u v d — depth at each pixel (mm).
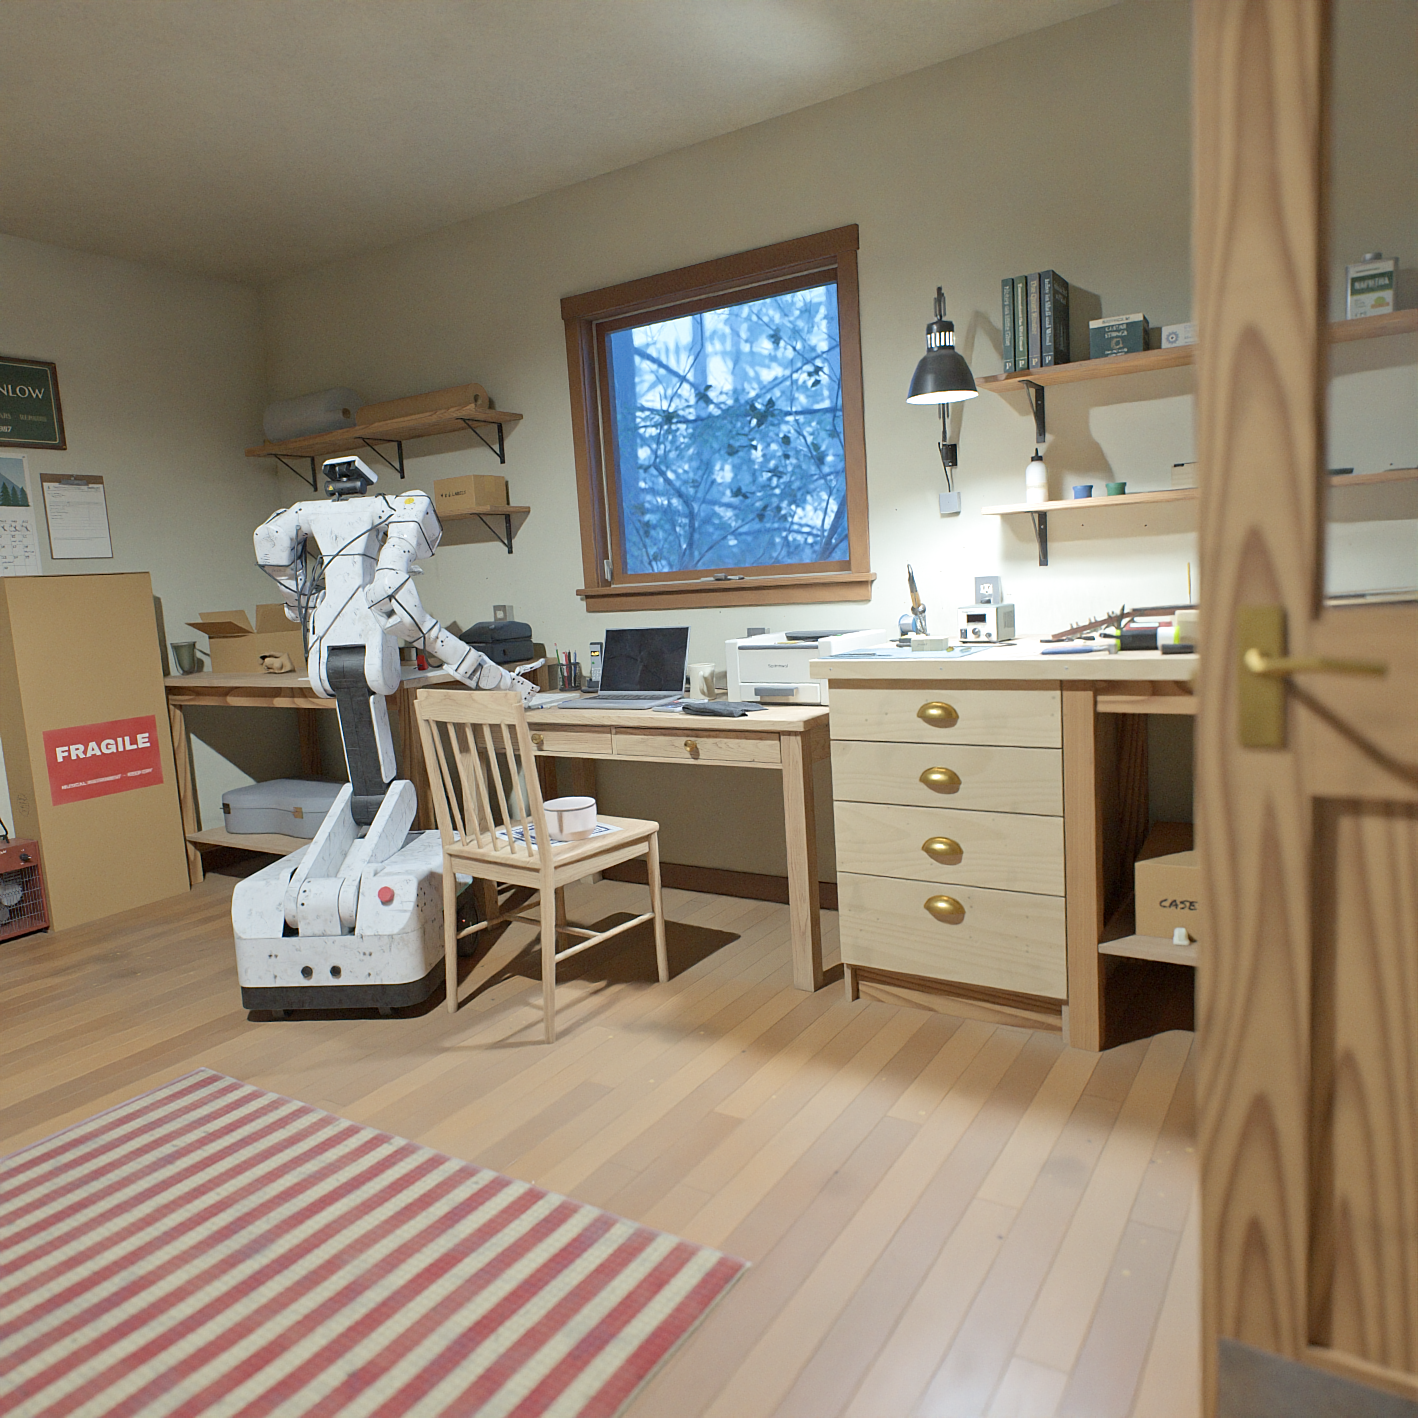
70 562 3953
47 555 3884
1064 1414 1371
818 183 3132
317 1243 1824
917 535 3114
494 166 3420
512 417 3826
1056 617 2927
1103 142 2699
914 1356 1487
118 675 3898
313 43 2590
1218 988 1174
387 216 3813
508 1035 2632
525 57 2724
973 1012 2553
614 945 3228
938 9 2615
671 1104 2238
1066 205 2767
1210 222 1077
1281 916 1127
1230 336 1080
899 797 2527
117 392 4091
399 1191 1967
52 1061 2647
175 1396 1492
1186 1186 1840
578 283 3658
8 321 3763
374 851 2886
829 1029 2551
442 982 3013
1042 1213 1790
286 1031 2740
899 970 2591
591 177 3565
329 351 4400
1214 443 1102
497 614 4017
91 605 3813
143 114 2906
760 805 3544
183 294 4311
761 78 2923
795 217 3186
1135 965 2823
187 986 3108
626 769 3838
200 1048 2669
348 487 3019
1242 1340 1211
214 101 2857
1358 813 1083
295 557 2997
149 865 4006
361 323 4273
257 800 4116
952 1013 2583
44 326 3864
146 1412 1465
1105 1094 2167
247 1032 2751
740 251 3302
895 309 3056
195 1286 1730
